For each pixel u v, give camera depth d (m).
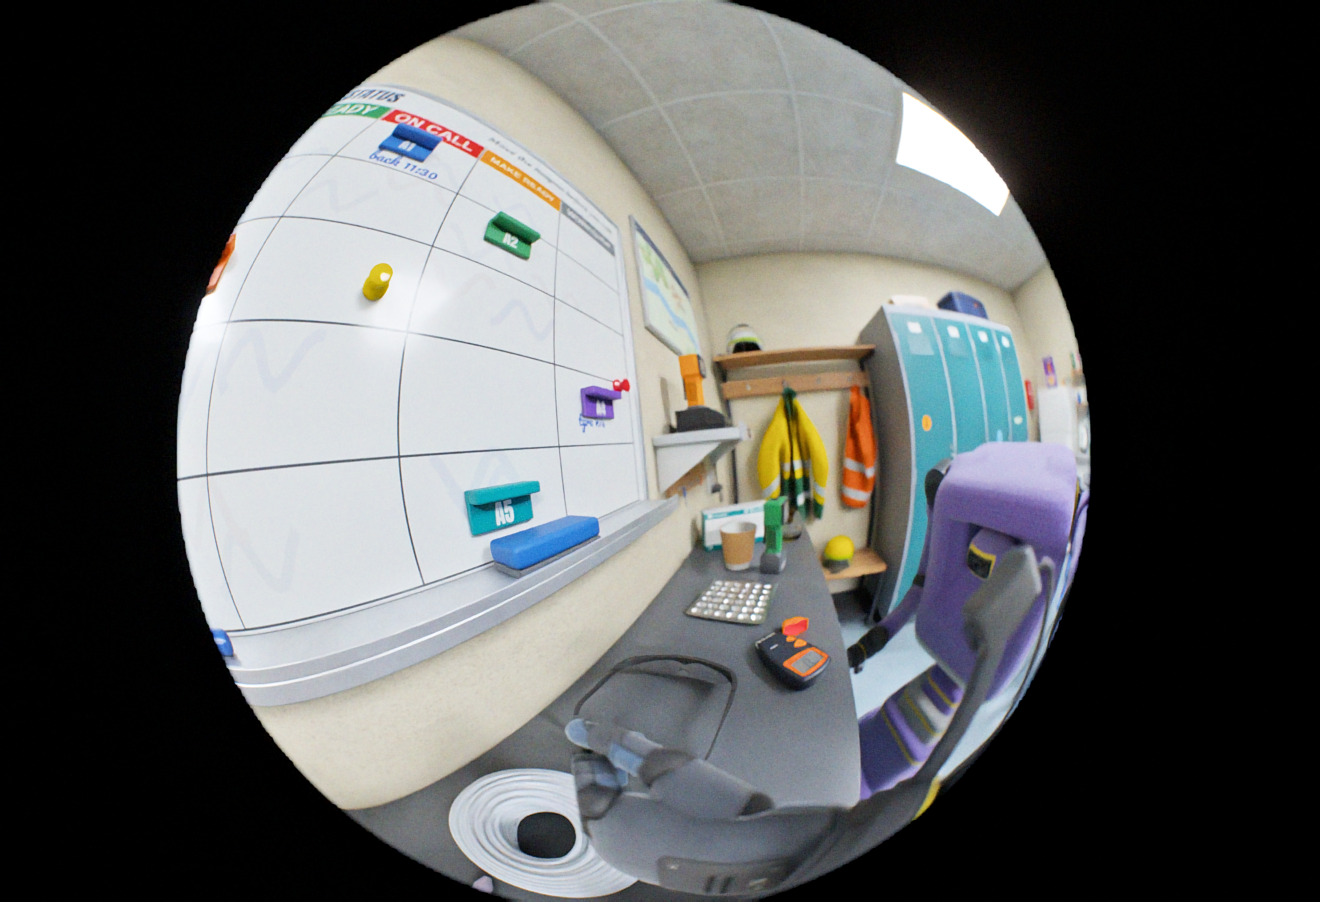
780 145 0.438
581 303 0.392
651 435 0.640
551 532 0.240
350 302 0.090
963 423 0.564
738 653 0.333
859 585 1.269
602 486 0.414
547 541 0.227
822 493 1.297
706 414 0.645
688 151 0.623
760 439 1.634
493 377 0.247
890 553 0.969
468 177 0.150
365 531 0.115
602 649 0.385
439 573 0.170
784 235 1.190
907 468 0.848
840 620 1.076
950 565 0.194
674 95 0.270
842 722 0.112
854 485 1.255
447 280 0.179
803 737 0.121
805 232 1.088
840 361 1.331
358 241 0.072
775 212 0.981
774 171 0.639
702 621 0.455
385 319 0.128
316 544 0.071
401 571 0.137
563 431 0.344
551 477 0.318
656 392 0.693
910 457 0.813
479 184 0.170
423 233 0.134
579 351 0.384
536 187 0.266
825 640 0.282
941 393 0.650
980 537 0.119
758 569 0.631
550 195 0.300
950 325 0.519
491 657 0.204
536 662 0.257
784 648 0.282
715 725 0.192
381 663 0.060
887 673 0.509
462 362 0.211
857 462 1.249
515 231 0.235
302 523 0.063
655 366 0.706
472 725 0.138
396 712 0.074
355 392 0.112
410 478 0.161
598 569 0.410
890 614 0.332
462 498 0.207
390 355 0.139
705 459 1.140
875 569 0.975
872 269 1.046
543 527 0.259
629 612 0.480
